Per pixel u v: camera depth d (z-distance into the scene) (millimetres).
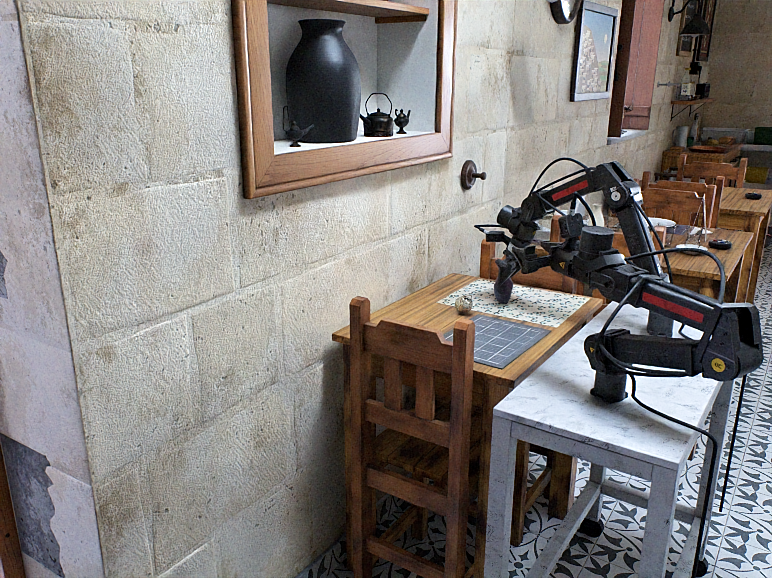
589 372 1476
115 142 1162
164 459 1381
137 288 1251
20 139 1084
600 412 1301
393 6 1836
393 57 2100
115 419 1261
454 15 2026
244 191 1434
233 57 1352
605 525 2208
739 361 1092
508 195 2674
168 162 1262
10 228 1173
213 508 1531
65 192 1102
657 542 1192
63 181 1095
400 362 1620
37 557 1462
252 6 1343
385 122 1910
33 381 1271
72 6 1058
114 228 1189
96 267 1172
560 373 1471
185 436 1421
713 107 6070
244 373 1540
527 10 2515
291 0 1628
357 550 1848
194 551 1504
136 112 1188
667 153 4962
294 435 1745
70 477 1289
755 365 1115
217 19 1302
